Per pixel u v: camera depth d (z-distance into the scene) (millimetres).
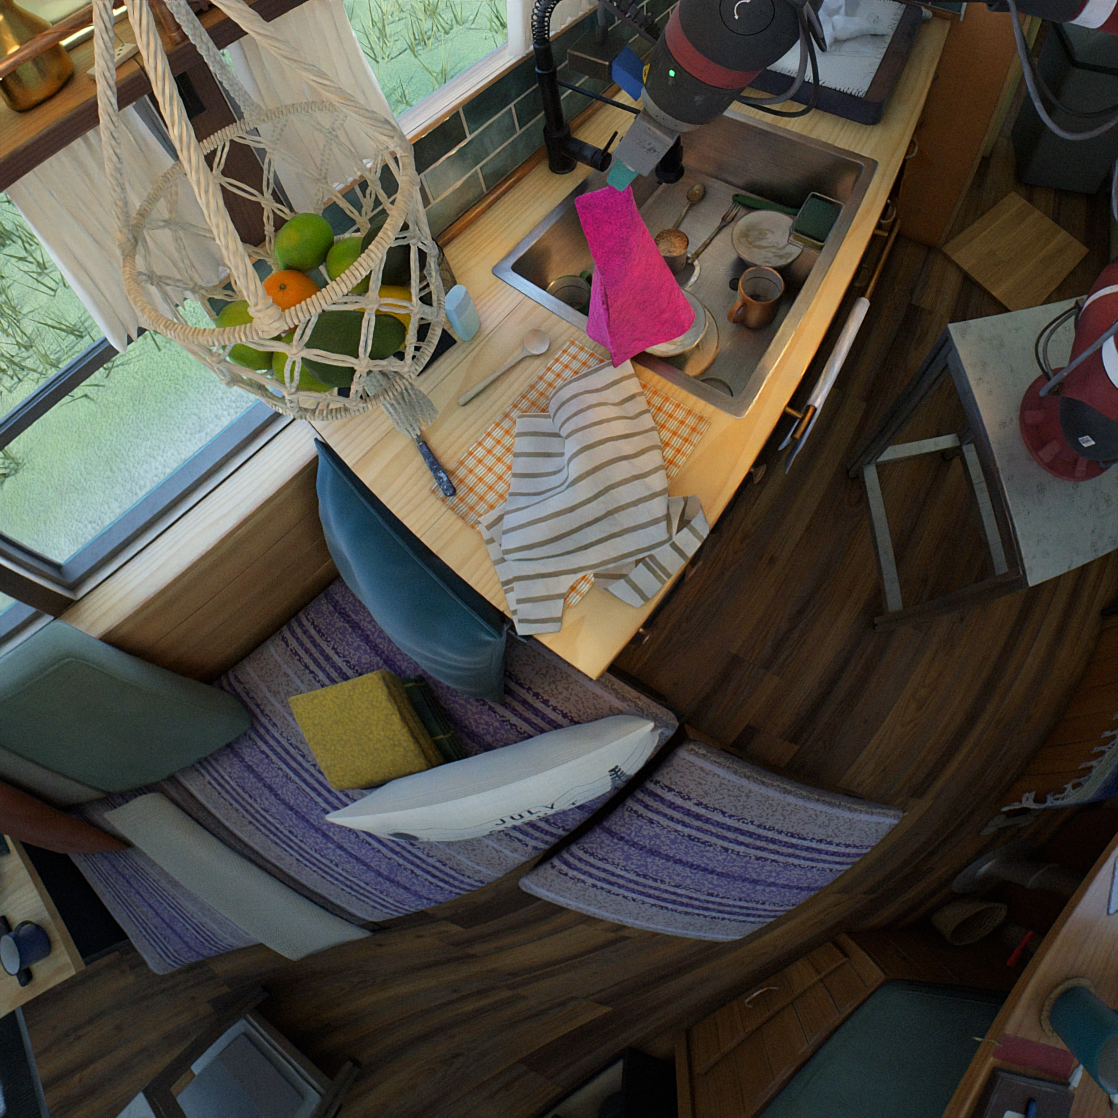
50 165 441
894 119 1148
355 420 740
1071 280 1632
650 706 659
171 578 575
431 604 577
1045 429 652
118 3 375
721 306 1066
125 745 304
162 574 587
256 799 386
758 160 1228
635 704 661
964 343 829
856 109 1141
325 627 771
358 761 452
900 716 729
